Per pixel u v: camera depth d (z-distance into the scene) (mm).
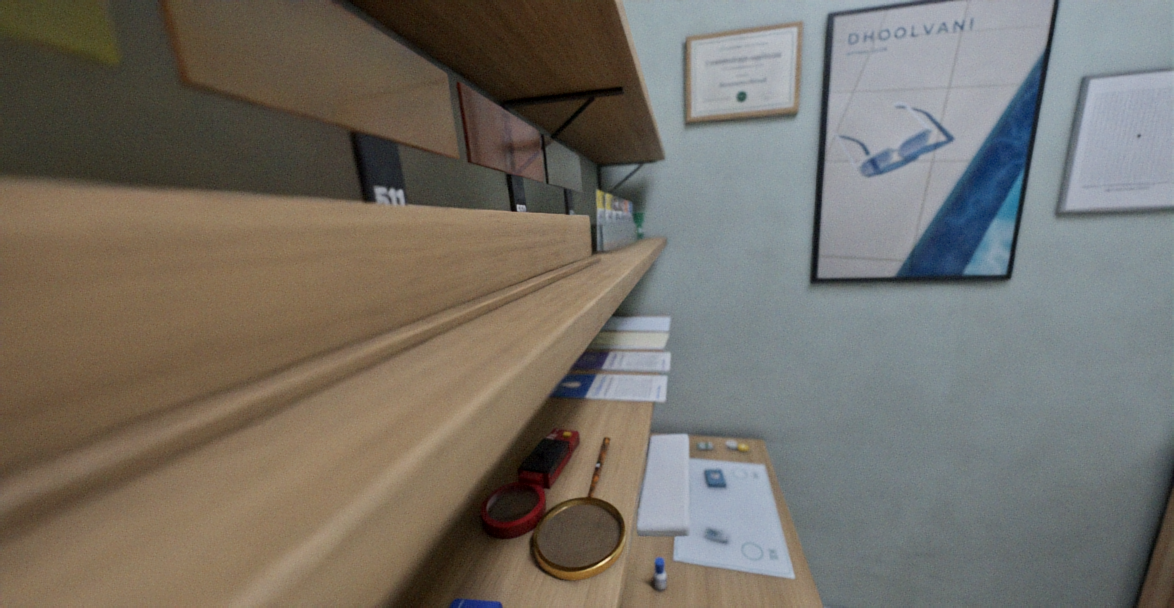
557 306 211
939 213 1000
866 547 1253
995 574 1194
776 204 1079
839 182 1027
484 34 338
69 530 59
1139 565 1110
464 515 381
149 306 83
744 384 1209
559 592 296
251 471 72
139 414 81
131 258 80
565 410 590
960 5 901
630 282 367
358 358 122
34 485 62
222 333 96
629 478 425
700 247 1143
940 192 990
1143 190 915
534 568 318
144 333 82
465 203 436
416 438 81
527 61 396
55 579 51
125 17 171
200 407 88
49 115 151
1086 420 1053
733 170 1080
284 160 239
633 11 1040
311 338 119
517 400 119
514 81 448
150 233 83
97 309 75
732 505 934
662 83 1065
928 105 954
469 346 145
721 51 1011
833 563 1287
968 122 947
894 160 993
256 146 224
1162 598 1056
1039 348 1036
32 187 68
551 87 473
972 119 944
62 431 71
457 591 301
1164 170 900
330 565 56
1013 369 1059
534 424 552
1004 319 1037
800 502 1261
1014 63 906
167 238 86
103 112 165
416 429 85
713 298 1168
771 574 748
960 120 949
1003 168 954
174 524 60
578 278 321
